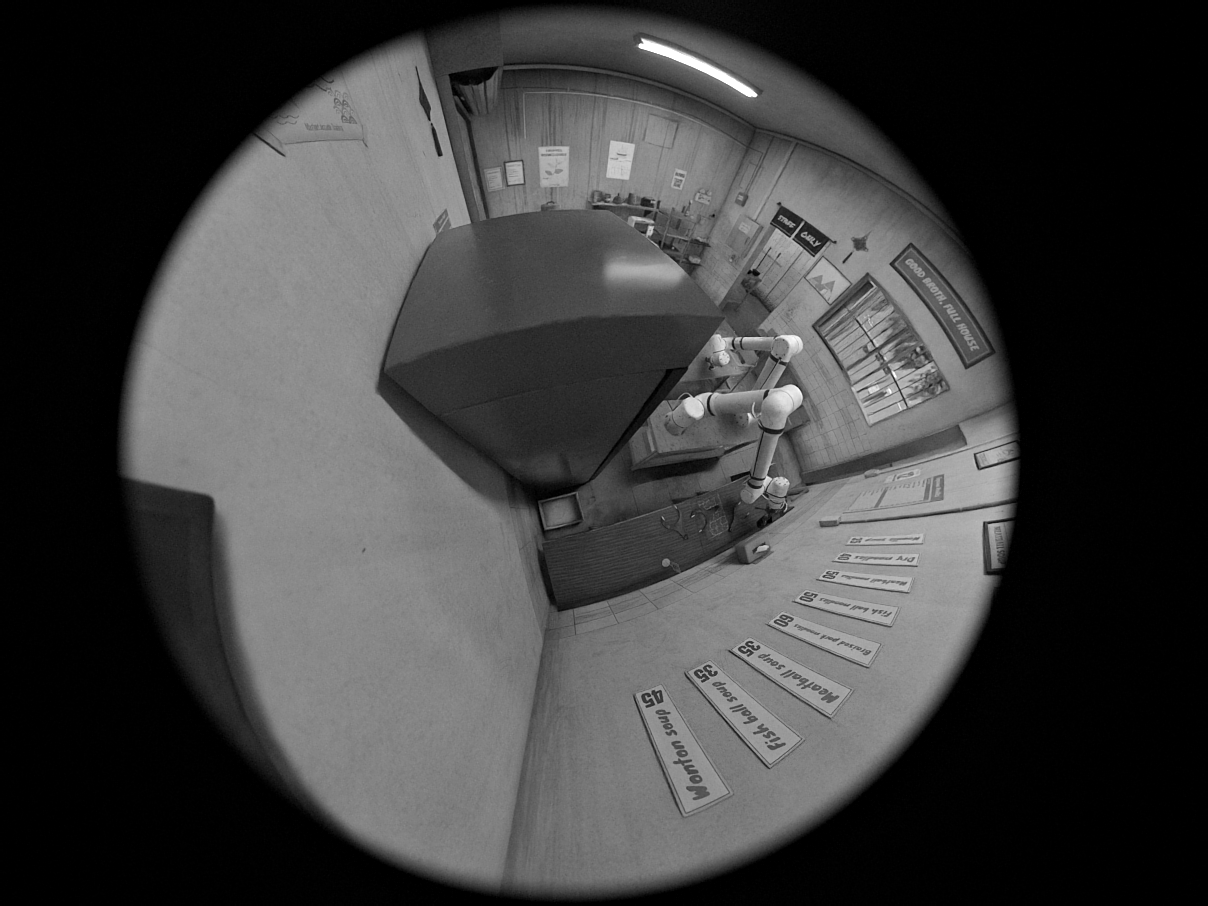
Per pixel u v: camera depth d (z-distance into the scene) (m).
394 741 0.063
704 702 0.249
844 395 1.313
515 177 1.330
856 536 0.431
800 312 1.532
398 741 0.066
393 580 0.188
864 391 1.737
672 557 1.147
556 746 0.224
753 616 0.457
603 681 0.429
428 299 0.257
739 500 1.251
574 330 0.256
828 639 0.199
